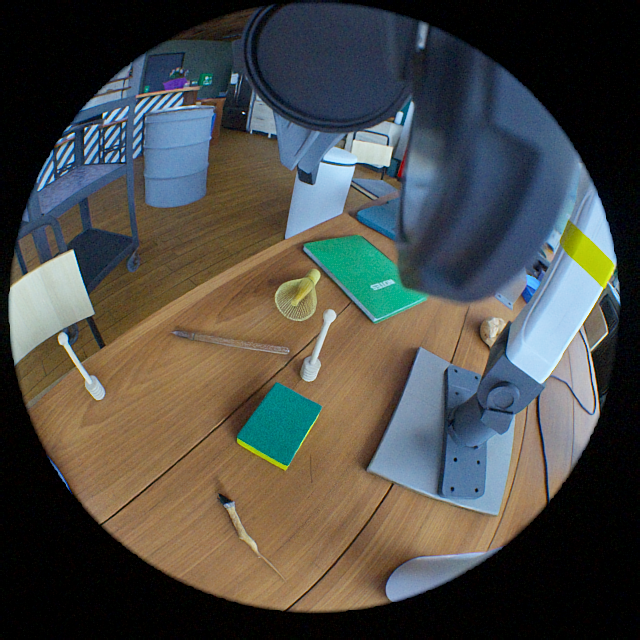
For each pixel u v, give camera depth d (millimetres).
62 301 412
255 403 301
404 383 361
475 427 256
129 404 255
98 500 155
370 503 235
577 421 337
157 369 299
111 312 1192
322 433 291
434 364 381
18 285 292
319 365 326
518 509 216
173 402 275
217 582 137
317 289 464
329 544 195
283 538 194
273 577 156
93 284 1064
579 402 375
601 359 1404
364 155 1838
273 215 2208
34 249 1346
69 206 731
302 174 1526
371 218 677
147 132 1596
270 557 175
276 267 485
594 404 378
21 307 313
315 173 1480
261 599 131
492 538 189
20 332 321
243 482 232
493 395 216
